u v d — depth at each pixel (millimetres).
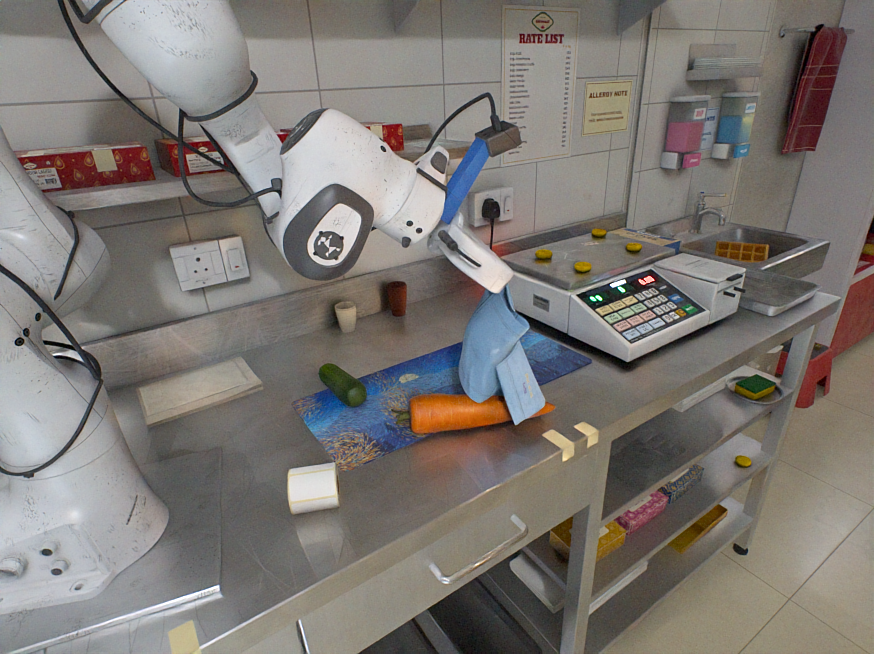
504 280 608
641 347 977
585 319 1028
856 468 1949
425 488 707
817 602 1468
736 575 1557
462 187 626
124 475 595
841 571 1555
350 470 745
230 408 906
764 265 1530
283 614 564
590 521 949
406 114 1138
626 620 1276
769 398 1310
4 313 446
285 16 939
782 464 1985
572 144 1451
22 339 462
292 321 1139
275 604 557
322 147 526
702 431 1206
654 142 1649
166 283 981
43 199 495
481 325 738
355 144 539
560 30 1291
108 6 419
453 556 739
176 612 553
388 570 669
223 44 460
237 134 580
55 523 546
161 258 961
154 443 824
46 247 498
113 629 538
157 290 976
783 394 1305
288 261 562
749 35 1736
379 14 1031
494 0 1162
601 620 1279
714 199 1966
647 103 1567
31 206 481
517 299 1190
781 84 1962
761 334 1078
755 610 1454
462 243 592
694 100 1557
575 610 1064
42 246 495
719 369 982
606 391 907
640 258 1171
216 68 468
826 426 2184
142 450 809
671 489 1283
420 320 1211
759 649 1356
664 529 1226
